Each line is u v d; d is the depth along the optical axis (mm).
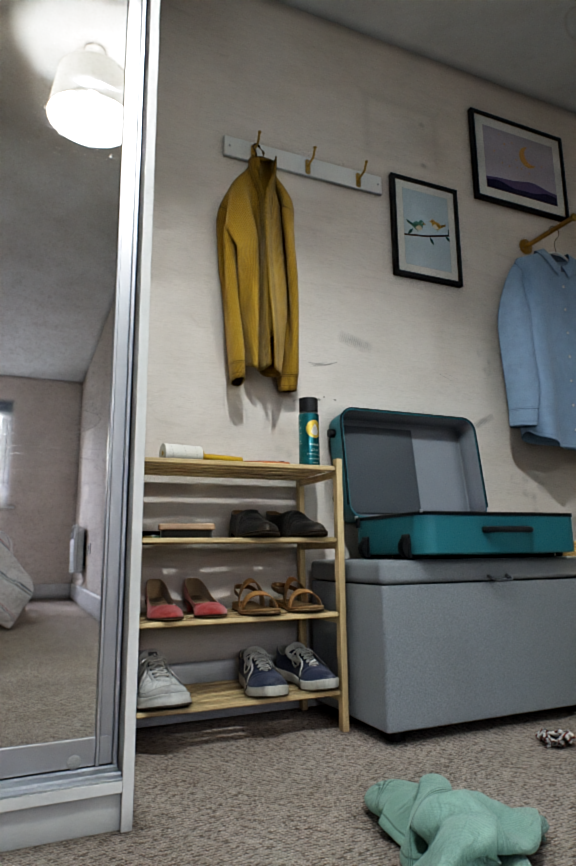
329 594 1712
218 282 1928
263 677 1482
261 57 2151
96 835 987
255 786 1184
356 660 1555
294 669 1631
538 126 2693
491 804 887
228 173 2013
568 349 2276
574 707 1696
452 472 2129
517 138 2599
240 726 1596
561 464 2387
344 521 1958
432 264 2281
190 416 1813
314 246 2100
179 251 1893
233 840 963
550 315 2270
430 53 2465
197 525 1516
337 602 1597
